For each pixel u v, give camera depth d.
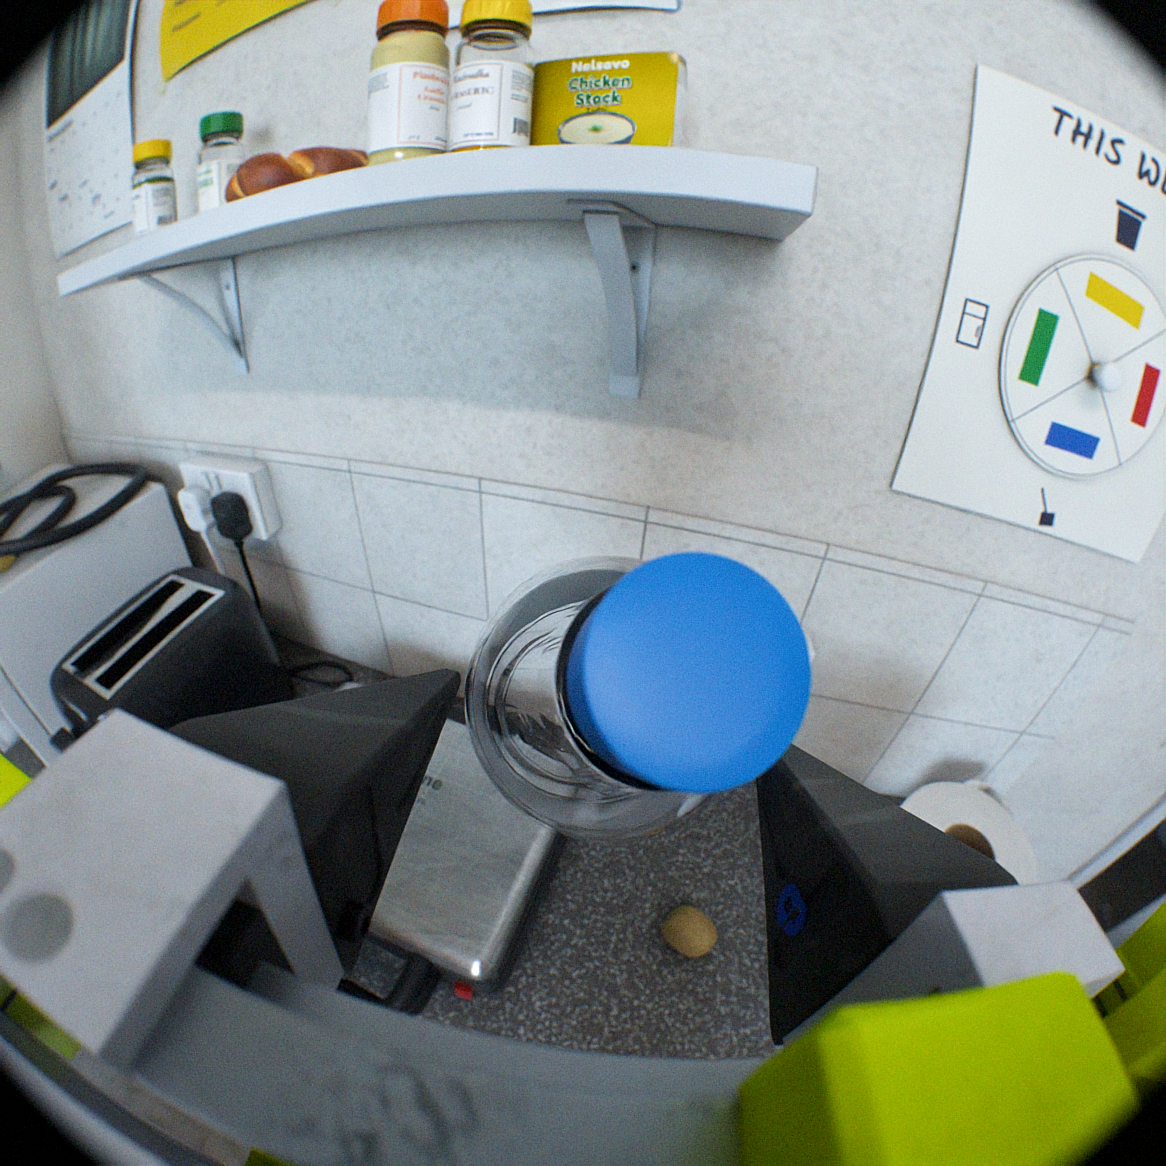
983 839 0.240
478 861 0.348
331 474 0.482
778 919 0.067
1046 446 0.279
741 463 0.374
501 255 0.333
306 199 0.200
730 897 0.423
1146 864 1.053
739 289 0.305
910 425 0.315
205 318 0.379
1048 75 0.145
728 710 0.050
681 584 0.053
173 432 0.532
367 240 0.346
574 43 0.230
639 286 0.319
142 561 0.502
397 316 0.379
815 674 0.451
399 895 0.317
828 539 0.385
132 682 0.341
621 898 0.422
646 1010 0.334
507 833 0.370
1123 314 0.207
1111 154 0.153
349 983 0.293
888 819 0.066
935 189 0.226
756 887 0.431
